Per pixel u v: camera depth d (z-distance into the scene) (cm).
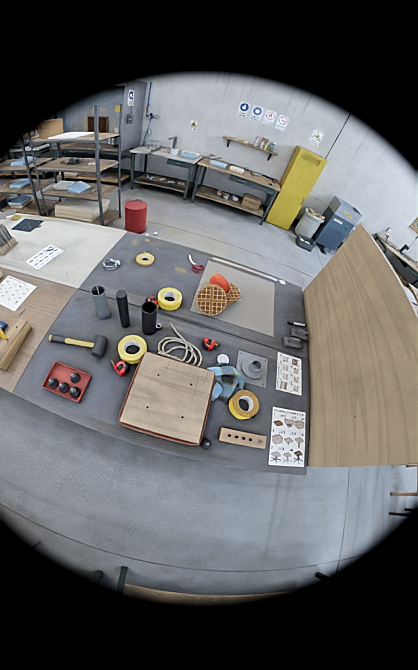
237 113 251.6
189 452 82.0
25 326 86.5
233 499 141.2
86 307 106.1
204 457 82.1
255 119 254.9
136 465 141.1
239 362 109.7
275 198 355.6
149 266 131.9
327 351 106.7
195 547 115.4
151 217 311.9
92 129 277.9
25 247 119.0
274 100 216.8
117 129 260.8
